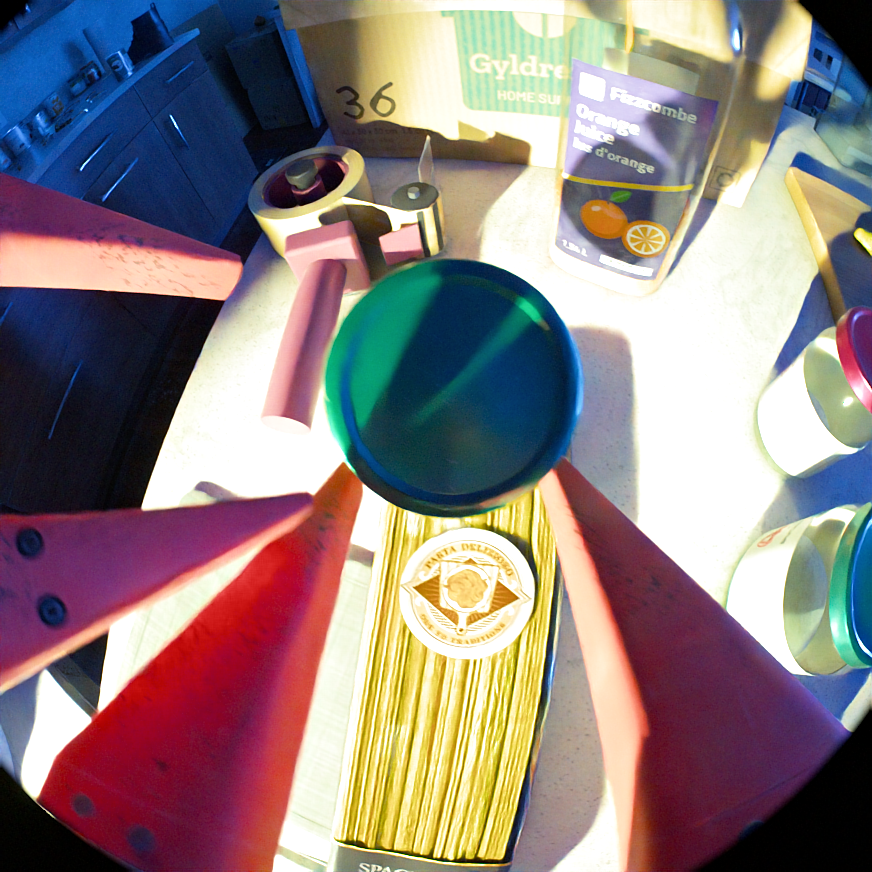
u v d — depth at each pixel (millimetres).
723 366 255
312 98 1981
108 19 1101
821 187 293
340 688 206
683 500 224
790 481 212
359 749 172
